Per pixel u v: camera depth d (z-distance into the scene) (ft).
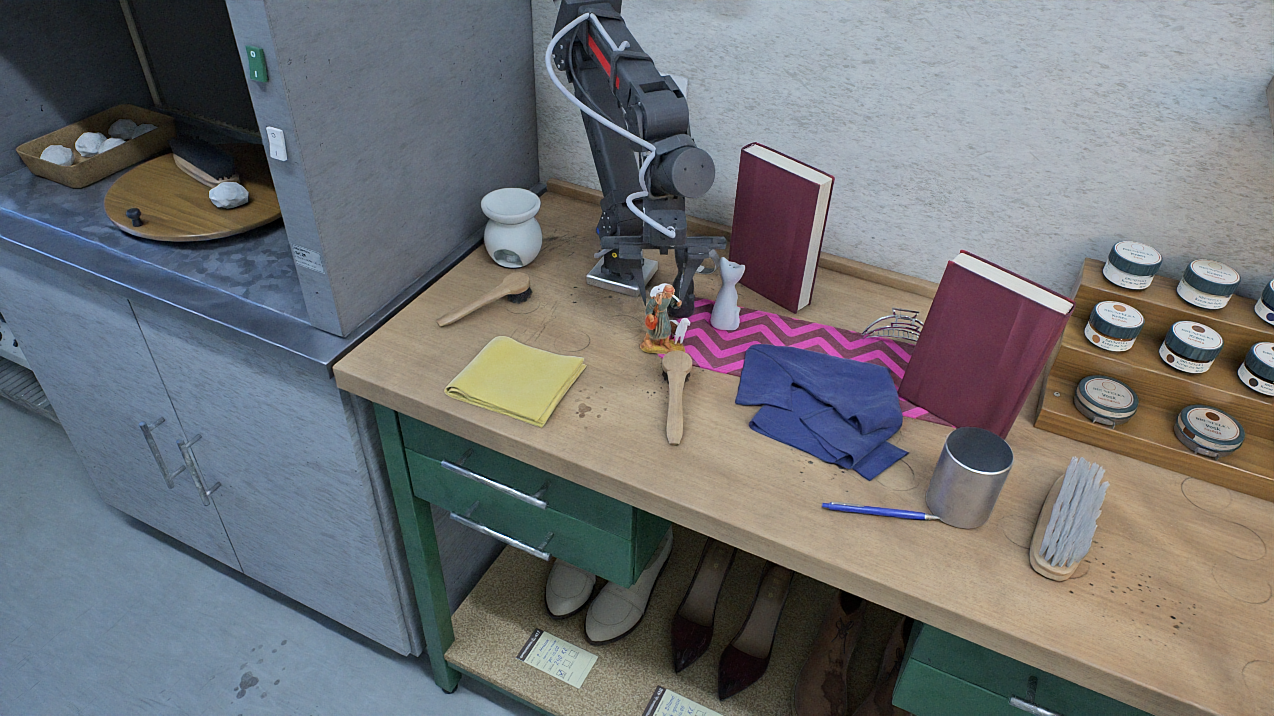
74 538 6.748
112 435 5.791
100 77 5.556
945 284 3.498
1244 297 3.844
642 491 3.484
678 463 3.586
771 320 4.349
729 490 3.481
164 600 6.346
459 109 4.403
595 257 4.480
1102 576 3.212
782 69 4.289
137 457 5.813
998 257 4.340
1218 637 3.027
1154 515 3.450
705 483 3.506
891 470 3.594
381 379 3.930
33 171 5.190
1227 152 3.633
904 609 3.188
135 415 5.439
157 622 6.205
